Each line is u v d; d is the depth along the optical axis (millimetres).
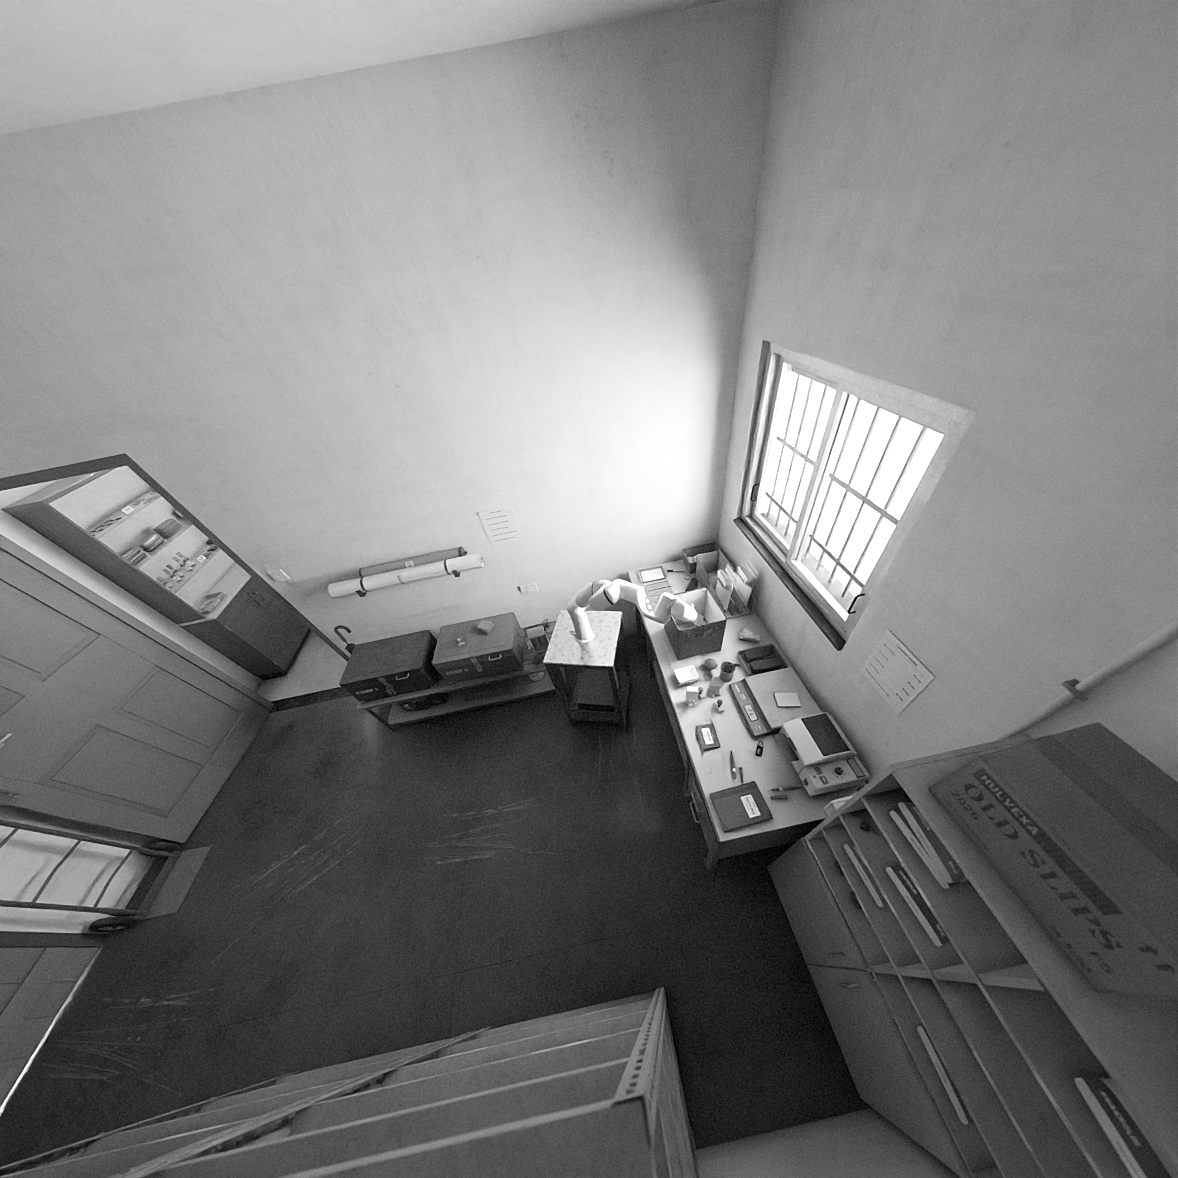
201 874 2398
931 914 954
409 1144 599
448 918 2057
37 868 2026
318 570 2334
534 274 1520
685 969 1789
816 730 1600
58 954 2023
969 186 789
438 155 1267
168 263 1340
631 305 1644
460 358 1679
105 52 869
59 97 995
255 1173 600
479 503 2190
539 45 1149
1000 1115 861
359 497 2050
